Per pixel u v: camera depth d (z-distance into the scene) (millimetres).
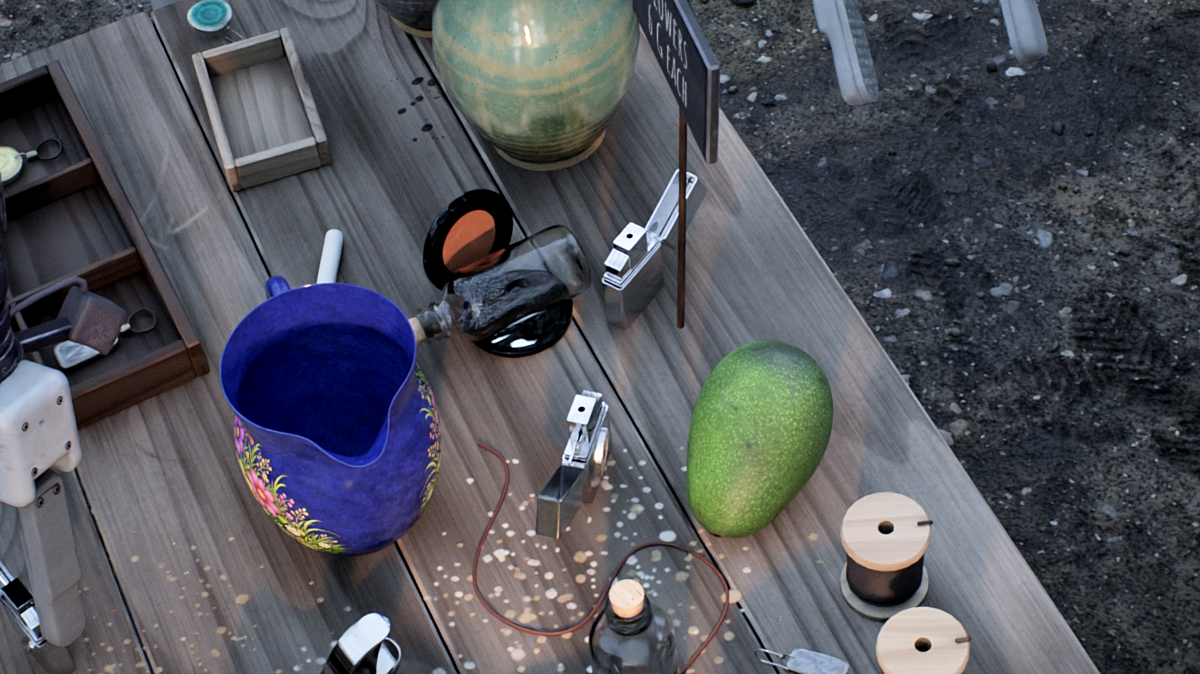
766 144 2409
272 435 1113
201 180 1385
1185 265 2273
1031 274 2280
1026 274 2280
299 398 1225
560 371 1278
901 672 1091
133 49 1459
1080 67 2446
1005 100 2424
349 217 1358
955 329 2239
